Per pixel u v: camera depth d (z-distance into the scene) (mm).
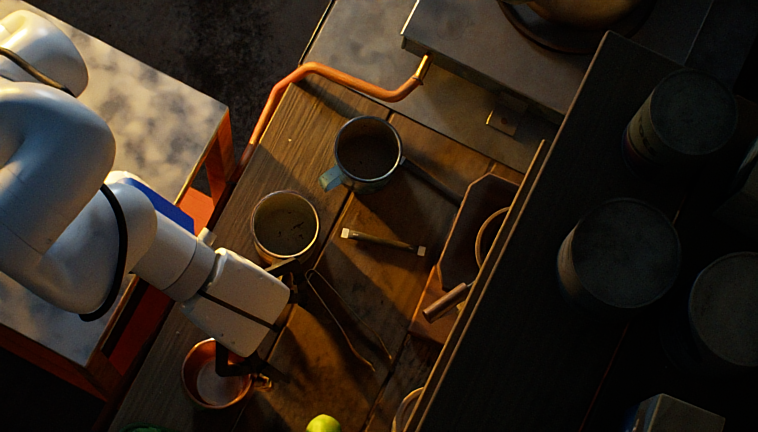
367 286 2070
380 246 2083
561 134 1294
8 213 1496
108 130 1527
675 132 1192
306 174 2097
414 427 1564
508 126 2122
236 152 2921
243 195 2086
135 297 2566
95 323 2007
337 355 2048
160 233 1804
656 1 2074
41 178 1500
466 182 2108
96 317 1631
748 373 1260
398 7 2153
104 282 1605
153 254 1802
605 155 1292
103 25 2958
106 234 1594
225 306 1852
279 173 2096
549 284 1266
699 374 1233
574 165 1289
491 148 2118
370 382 2043
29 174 1501
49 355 2602
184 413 2021
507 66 2056
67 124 1506
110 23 2960
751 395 1257
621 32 2075
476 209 1791
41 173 1500
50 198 1503
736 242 1283
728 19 2177
